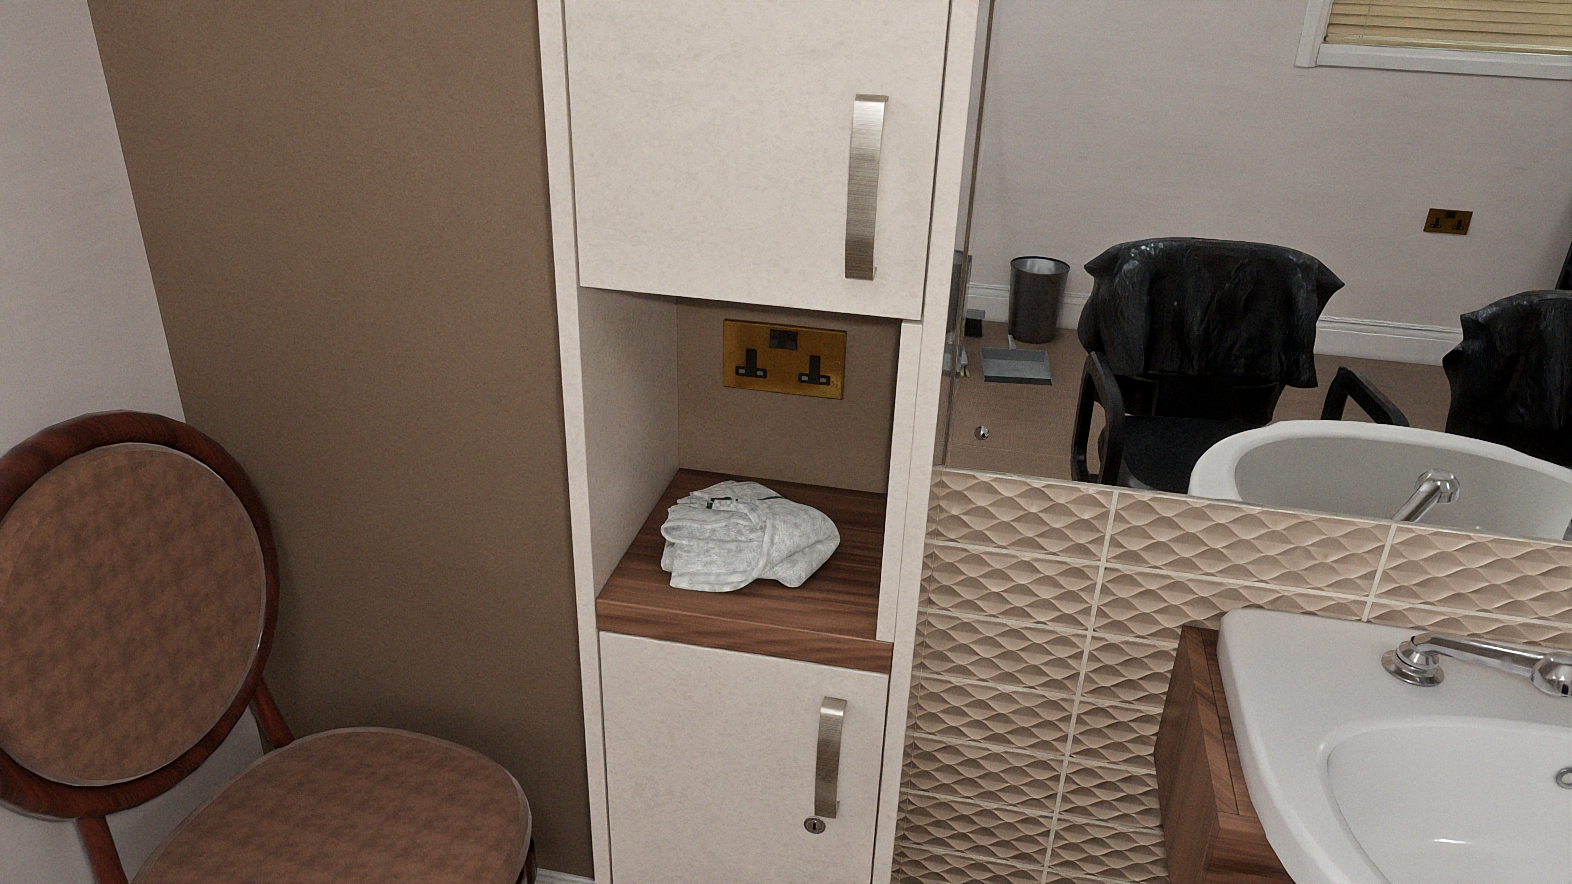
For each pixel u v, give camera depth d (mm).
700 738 1205
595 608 1155
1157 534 1309
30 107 1239
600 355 1079
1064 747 1470
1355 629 1284
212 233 1399
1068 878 1568
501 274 1344
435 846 1412
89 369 1364
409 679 1670
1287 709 1153
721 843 1268
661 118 916
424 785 1505
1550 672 1068
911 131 881
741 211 938
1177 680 1345
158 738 1343
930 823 1574
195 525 1382
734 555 1186
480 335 1387
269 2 1253
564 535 1496
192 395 1517
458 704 1672
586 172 950
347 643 1662
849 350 1297
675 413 1367
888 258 930
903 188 902
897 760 1162
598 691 1202
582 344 1028
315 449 1516
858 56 865
